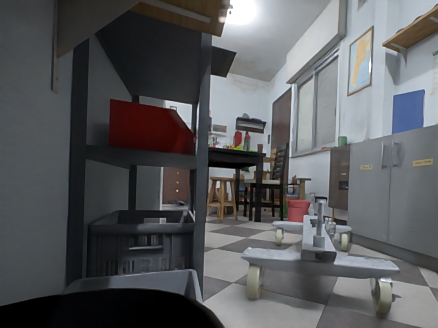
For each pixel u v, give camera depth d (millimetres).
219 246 1707
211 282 1075
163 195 4573
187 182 4738
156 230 733
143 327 260
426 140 1433
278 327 757
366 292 1059
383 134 2274
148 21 711
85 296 250
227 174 5452
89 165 752
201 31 710
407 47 2183
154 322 259
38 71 474
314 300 955
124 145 704
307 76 4026
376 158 1798
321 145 3606
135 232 710
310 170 3800
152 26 733
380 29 2324
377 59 2348
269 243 1882
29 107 451
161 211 1086
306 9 3378
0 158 383
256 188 2957
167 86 1189
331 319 821
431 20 1831
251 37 4083
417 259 1510
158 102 1509
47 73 505
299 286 1084
